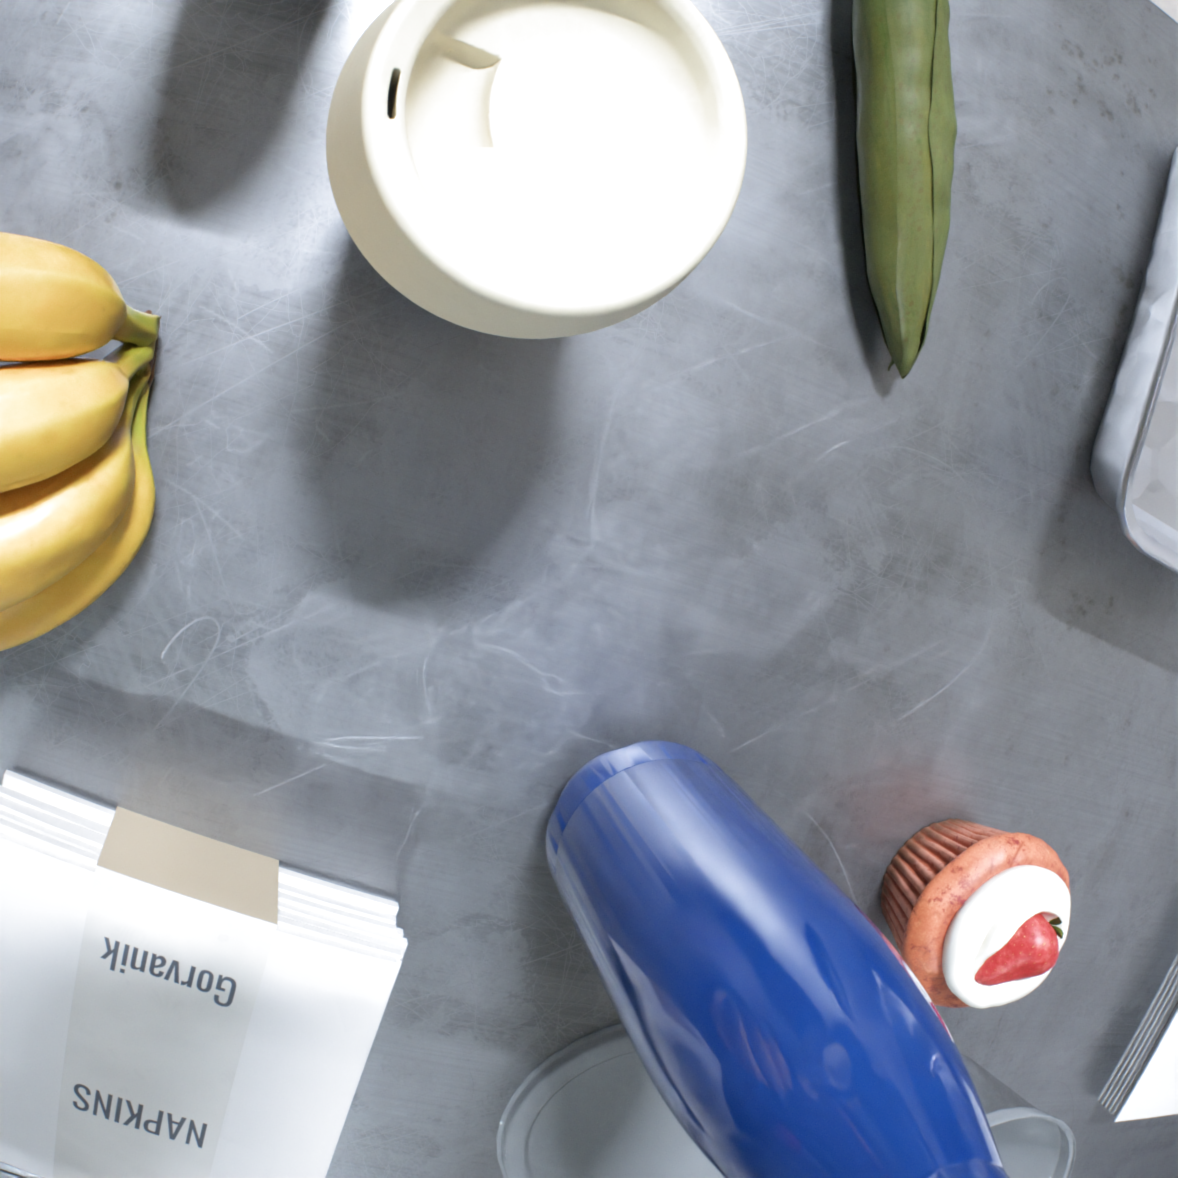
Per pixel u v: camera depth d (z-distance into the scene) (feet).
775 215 1.137
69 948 0.970
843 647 1.282
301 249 1.018
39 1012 0.975
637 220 0.737
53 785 1.071
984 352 1.243
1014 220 1.213
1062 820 1.451
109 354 0.895
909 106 1.028
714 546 1.209
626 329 1.126
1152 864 1.537
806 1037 0.690
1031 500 1.308
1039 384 1.274
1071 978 1.546
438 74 0.666
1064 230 1.235
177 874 1.022
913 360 1.161
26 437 0.758
